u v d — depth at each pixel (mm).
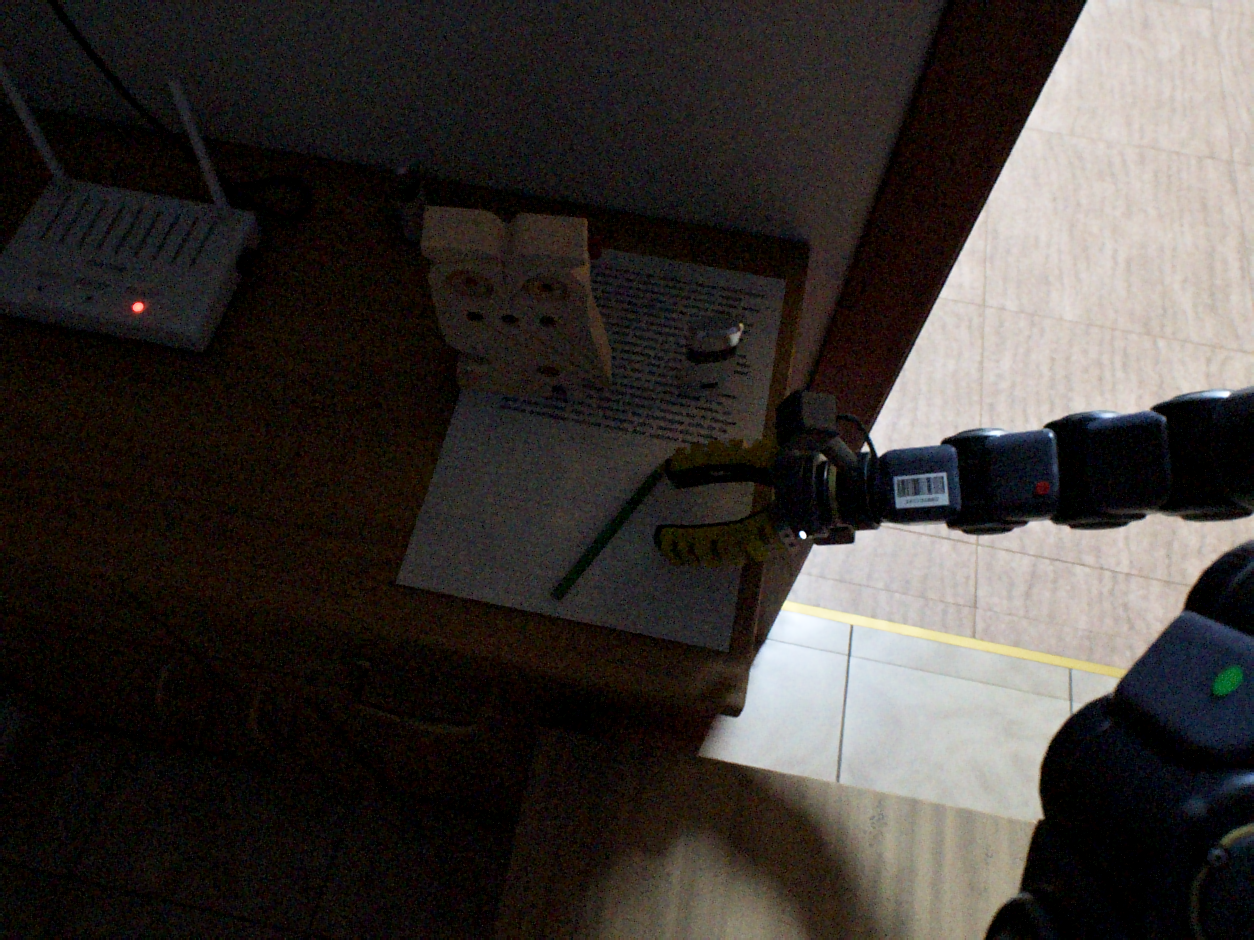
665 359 692
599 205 765
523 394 673
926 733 1429
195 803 1353
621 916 599
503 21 638
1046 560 1568
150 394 667
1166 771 223
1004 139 628
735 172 708
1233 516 435
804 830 627
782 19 597
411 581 606
